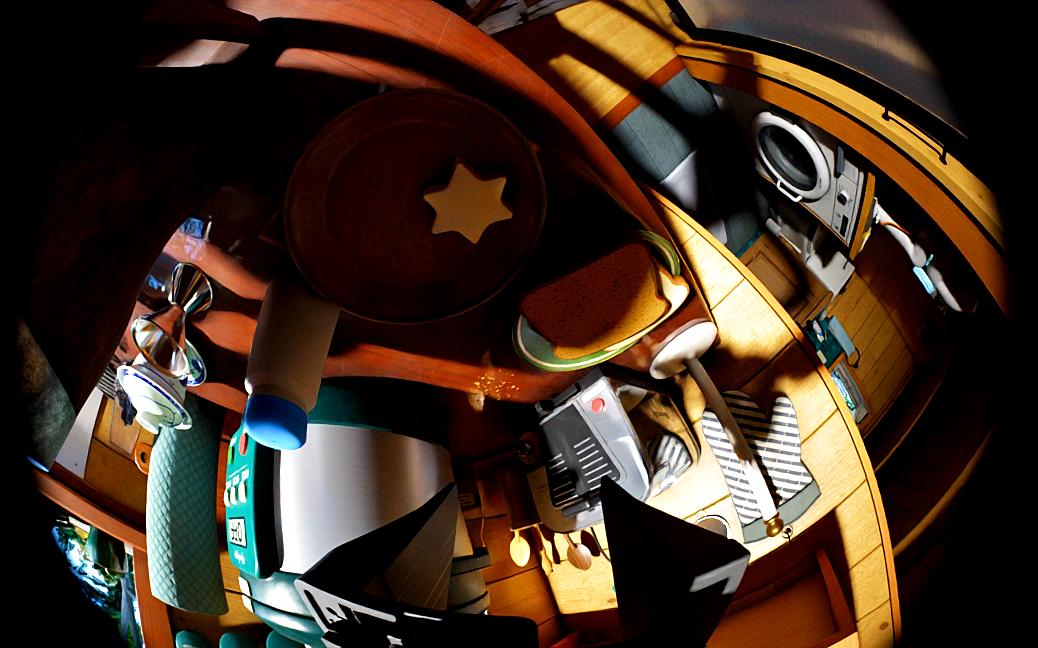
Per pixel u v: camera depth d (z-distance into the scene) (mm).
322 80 84
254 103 73
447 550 92
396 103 100
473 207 153
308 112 94
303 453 172
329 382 230
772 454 306
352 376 254
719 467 397
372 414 227
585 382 351
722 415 337
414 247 176
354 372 251
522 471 576
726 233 1588
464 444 449
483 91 118
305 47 64
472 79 112
